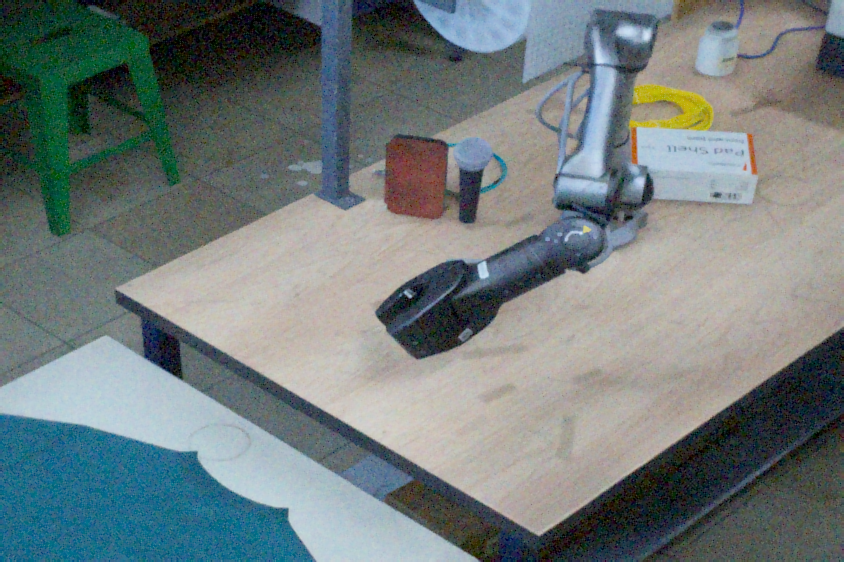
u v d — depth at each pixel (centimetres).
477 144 237.8
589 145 205.5
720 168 251.0
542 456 209.5
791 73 285.0
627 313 232.4
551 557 285.8
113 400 226.6
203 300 232.2
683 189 252.7
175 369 243.9
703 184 251.8
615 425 214.3
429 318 205.9
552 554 286.2
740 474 304.2
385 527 209.4
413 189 245.4
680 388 220.3
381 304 211.4
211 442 220.6
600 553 288.0
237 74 438.4
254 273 237.3
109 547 204.9
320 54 447.6
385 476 301.4
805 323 231.7
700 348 226.9
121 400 226.6
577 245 204.6
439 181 243.3
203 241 380.5
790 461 328.9
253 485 214.6
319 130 418.3
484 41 228.8
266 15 463.5
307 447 328.3
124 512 209.6
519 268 206.0
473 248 243.4
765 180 259.2
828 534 313.6
